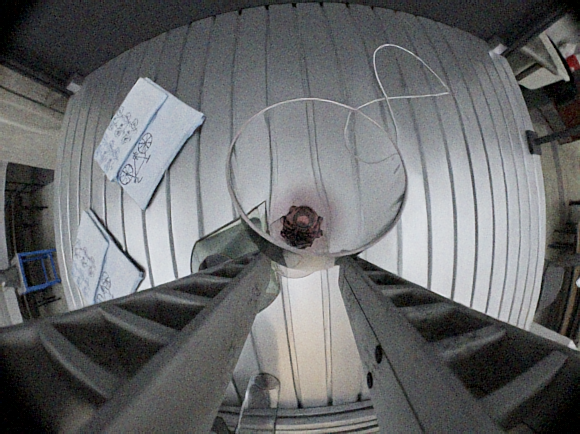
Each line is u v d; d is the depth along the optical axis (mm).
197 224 256
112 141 246
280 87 258
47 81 170
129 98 243
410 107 264
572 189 1141
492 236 251
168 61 262
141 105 246
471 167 257
